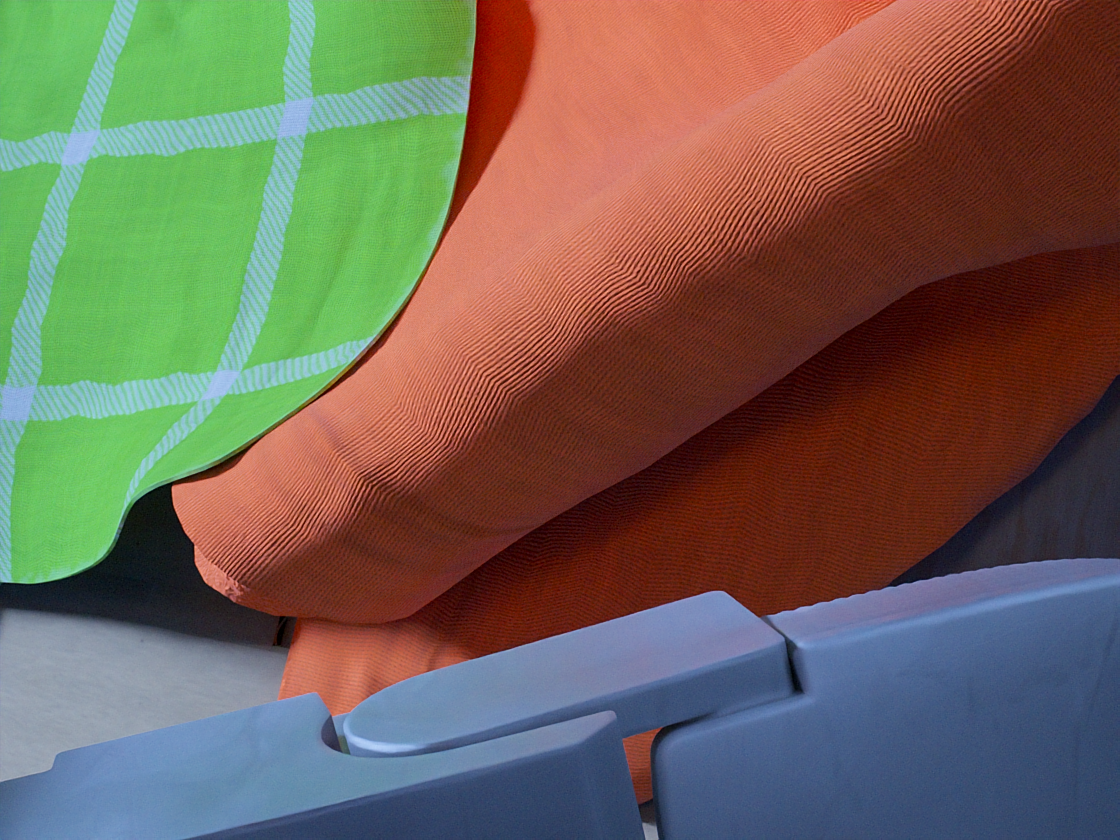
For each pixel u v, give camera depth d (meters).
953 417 0.234
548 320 0.223
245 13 0.313
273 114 0.304
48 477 0.301
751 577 0.239
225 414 0.277
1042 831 0.127
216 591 0.294
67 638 0.305
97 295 0.309
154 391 0.295
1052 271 0.236
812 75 0.213
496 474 0.232
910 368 0.239
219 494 0.246
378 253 0.284
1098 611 0.127
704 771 0.120
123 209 0.313
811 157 0.210
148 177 0.313
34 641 0.308
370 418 0.234
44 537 0.297
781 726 0.121
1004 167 0.209
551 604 0.255
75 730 0.299
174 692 0.292
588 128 0.276
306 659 0.274
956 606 0.124
